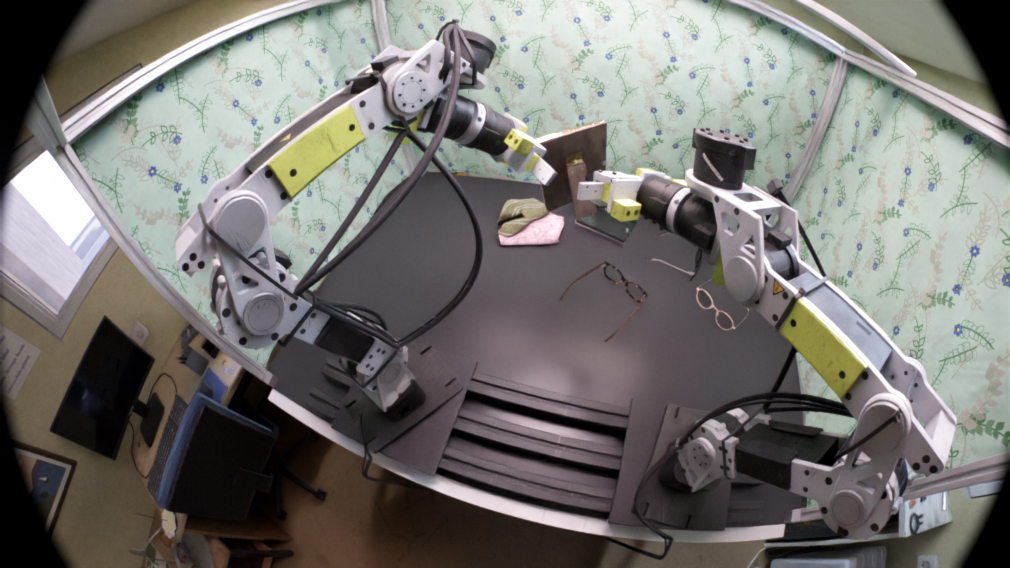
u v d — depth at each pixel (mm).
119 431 387
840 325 146
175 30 331
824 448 167
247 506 676
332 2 432
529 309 706
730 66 502
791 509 370
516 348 649
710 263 289
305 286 230
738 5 360
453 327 684
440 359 577
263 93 421
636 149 804
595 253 804
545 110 797
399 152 984
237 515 615
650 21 497
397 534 1062
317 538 997
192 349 677
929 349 164
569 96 734
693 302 700
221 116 344
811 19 690
